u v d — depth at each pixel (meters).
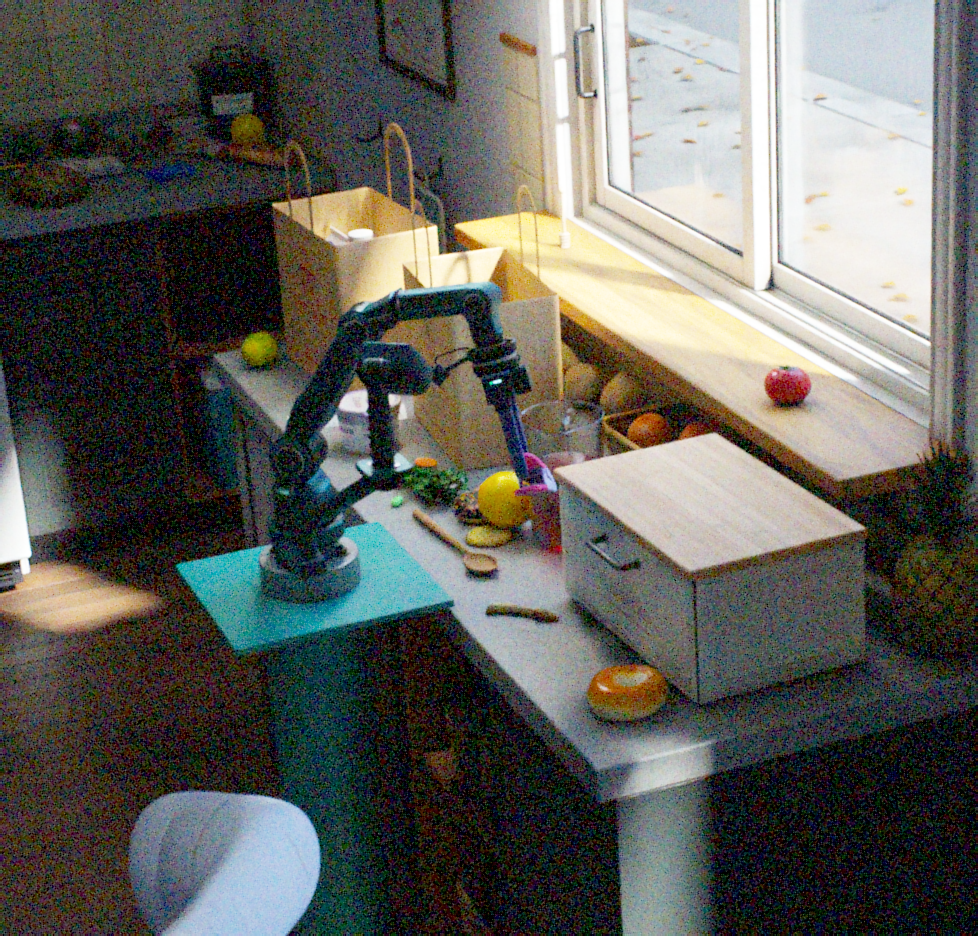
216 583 3.457
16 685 5.304
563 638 3.257
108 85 6.172
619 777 2.922
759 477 3.231
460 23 4.749
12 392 5.690
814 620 3.068
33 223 5.550
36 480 5.786
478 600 3.390
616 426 3.869
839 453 3.215
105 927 4.350
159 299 5.751
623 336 3.739
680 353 3.643
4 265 5.582
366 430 3.941
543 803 3.220
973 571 3.088
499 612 3.348
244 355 4.394
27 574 5.880
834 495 3.148
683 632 3.021
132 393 5.805
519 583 3.436
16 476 5.627
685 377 3.541
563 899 3.218
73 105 6.155
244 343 4.394
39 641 5.511
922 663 3.122
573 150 4.357
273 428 4.155
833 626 3.084
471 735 3.330
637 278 4.020
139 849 1.495
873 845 3.112
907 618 3.118
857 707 3.026
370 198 4.431
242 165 5.875
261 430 4.354
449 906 3.990
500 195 4.720
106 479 5.857
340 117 5.663
